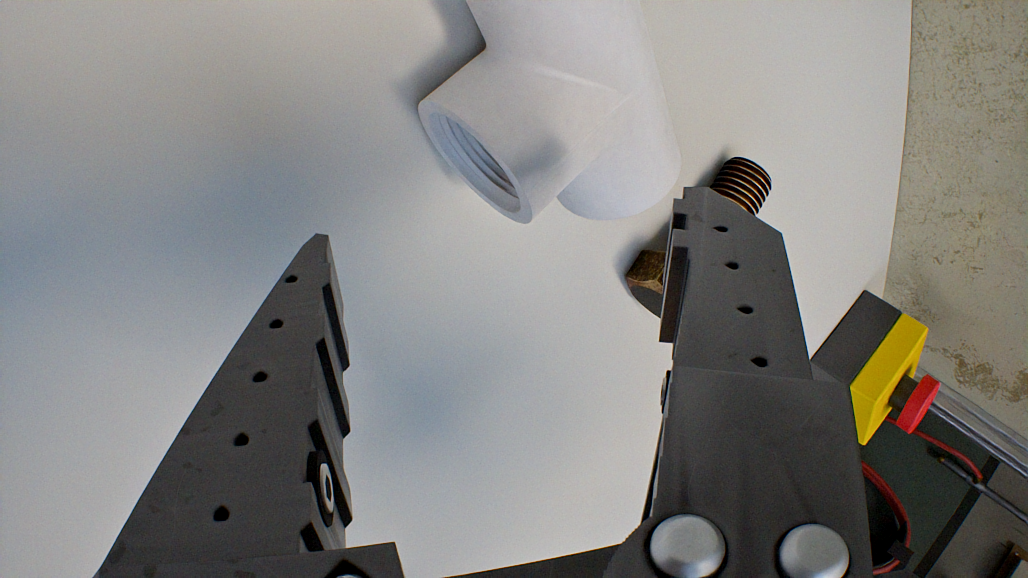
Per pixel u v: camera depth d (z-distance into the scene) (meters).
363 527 0.211
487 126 0.130
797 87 0.253
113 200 0.115
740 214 0.107
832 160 0.307
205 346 0.144
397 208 0.161
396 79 0.143
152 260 0.126
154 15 0.104
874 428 0.440
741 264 0.095
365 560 0.053
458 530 0.248
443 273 0.180
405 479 0.213
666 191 0.166
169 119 0.115
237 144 0.127
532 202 0.138
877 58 0.293
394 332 0.179
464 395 0.211
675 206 0.108
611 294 0.236
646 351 0.272
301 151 0.137
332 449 0.081
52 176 0.105
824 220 0.334
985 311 0.401
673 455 0.056
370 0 0.130
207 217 0.130
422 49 0.144
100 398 0.131
